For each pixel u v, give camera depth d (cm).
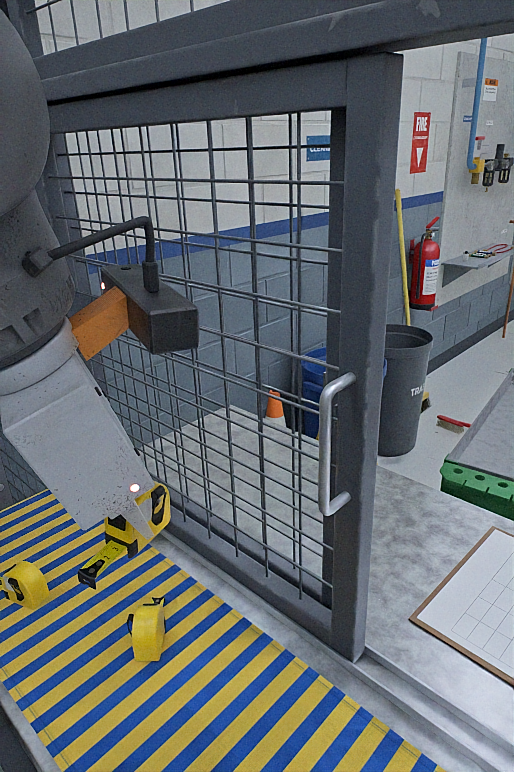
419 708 53.0
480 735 50.4
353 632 55.1
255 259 49.3
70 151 152.0
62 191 75.0
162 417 203.8
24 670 58.3
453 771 47.6
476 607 63.7
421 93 275.1
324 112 225.9
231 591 67.8
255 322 57.1
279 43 37.9
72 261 75.6
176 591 68.0
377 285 40.4
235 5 43.4
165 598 67.0
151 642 57.3
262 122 202.1
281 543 75.6
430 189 308.0
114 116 54.9
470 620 62.0
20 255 26.7
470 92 308.4
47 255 27.2
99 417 29.5
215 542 71.3
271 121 205.3
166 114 49.5
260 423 56.4
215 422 109.6
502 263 417.0
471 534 76.0
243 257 212.9
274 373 247.0
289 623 62.1
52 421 28.3
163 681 56.5
